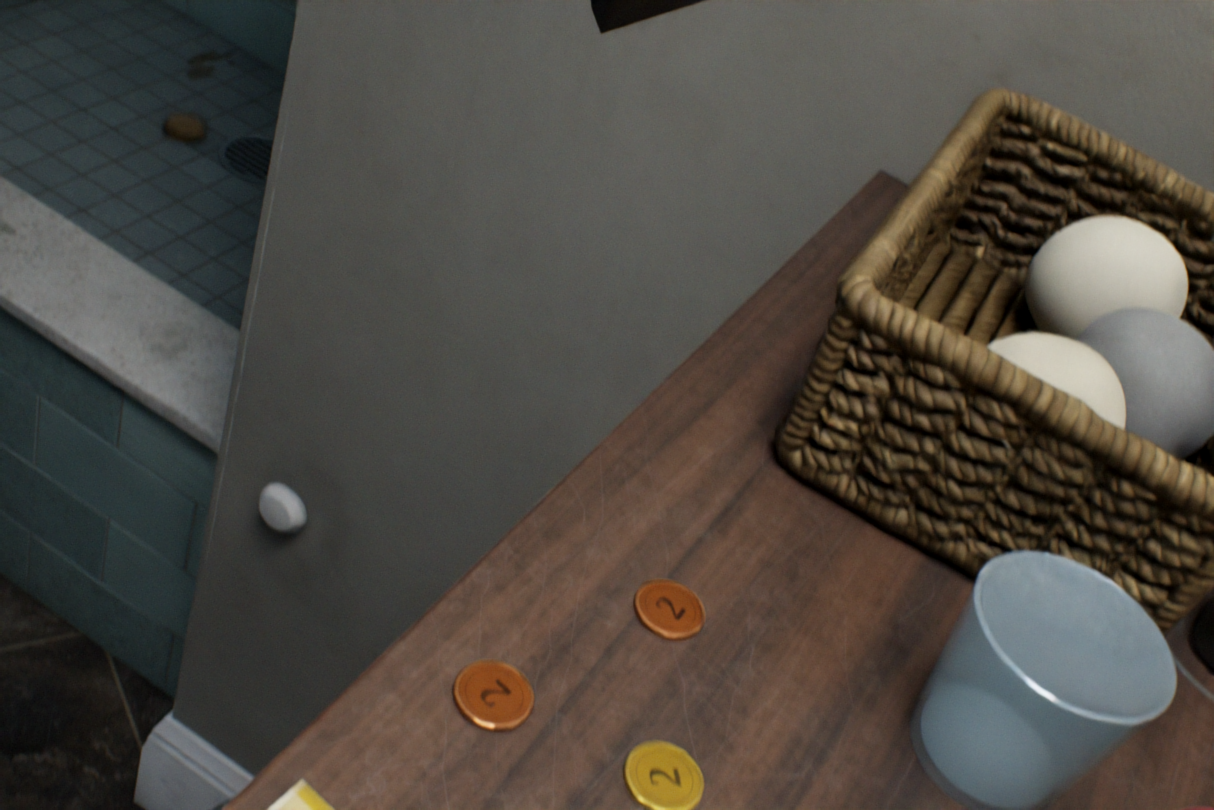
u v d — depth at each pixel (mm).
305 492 1131
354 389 1051
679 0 82
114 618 1539
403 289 983
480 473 1029
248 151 1834
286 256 1022
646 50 811
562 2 823
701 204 840
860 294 496
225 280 1634
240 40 2011
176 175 1754
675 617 475
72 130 1758
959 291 683
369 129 933
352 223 978
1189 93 684
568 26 828
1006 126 674
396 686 423
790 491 545
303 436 1102
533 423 982
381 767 402
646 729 439
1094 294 623
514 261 926
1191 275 669
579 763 423
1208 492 473
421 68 891
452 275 956
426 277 968
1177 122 692
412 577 1116
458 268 951
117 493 1431
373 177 950
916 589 525
